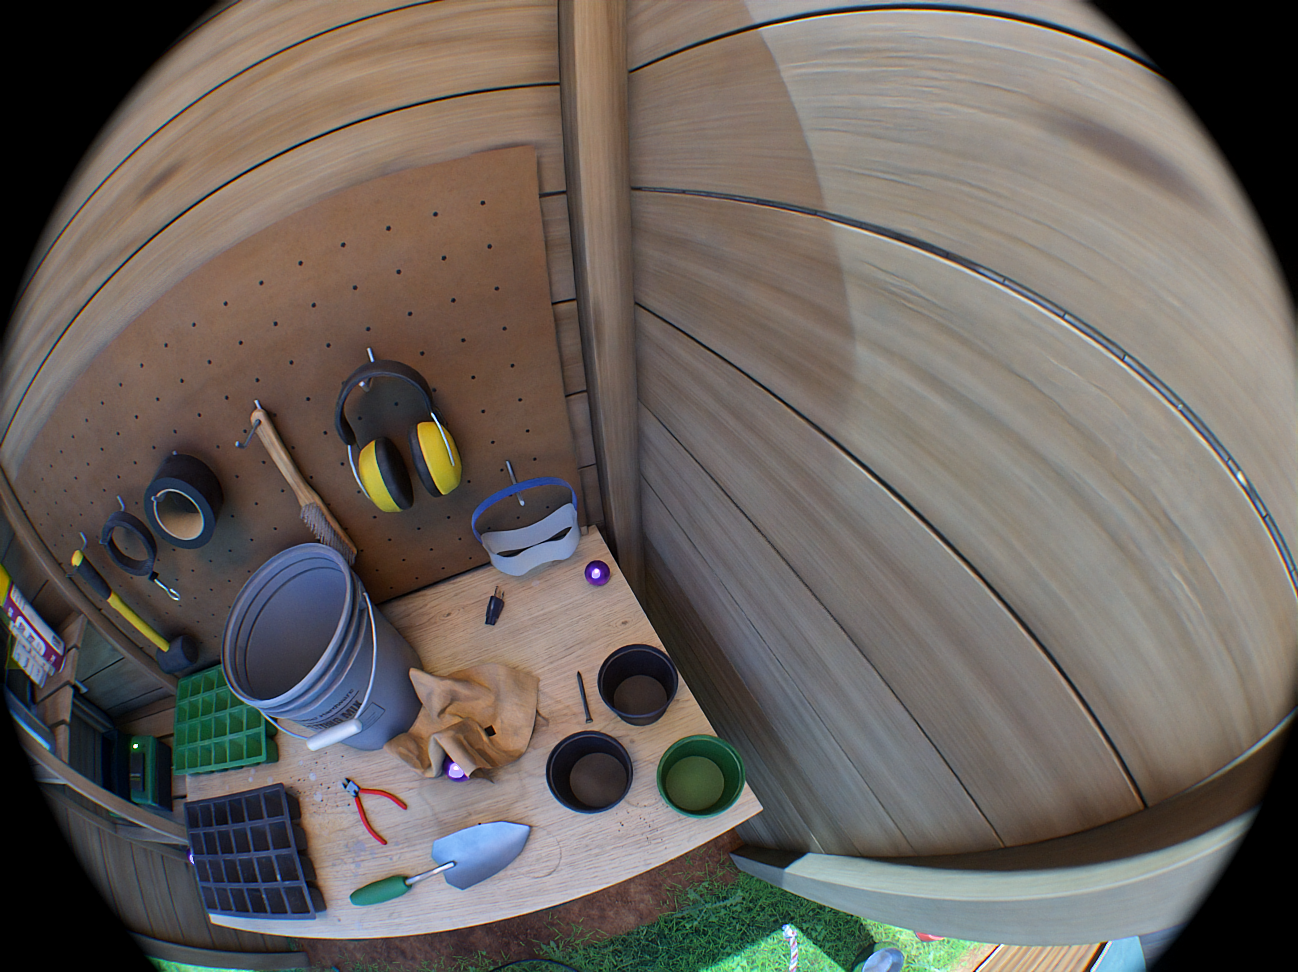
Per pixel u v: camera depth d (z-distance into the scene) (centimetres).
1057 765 13.0
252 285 24.0
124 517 21.6
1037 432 12.8
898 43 7.7
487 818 41.4
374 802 40.3
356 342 35.2
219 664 45.5
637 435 60.7
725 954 73.9
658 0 15.8
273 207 21.4
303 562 43.8
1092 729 11.0
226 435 31.1
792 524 33.5
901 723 26.7
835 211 17.7
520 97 26.7
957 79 7.1
